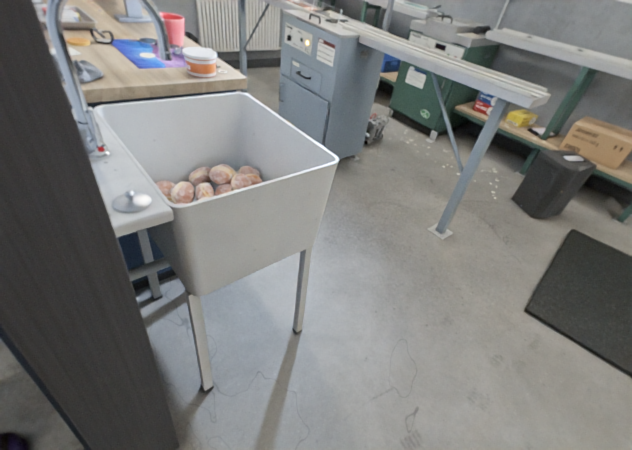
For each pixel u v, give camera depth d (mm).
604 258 2212
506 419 1377
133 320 709
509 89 1598
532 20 2937
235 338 1465
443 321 1688
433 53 1966
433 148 3207
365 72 2331
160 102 1128
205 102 1218
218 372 1350
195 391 1289
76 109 764
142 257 1485
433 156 3078
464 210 2472
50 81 415
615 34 2598
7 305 534
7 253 492
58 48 688
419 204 2453
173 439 1104
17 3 365
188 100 1179
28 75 400
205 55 1197
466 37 2823
